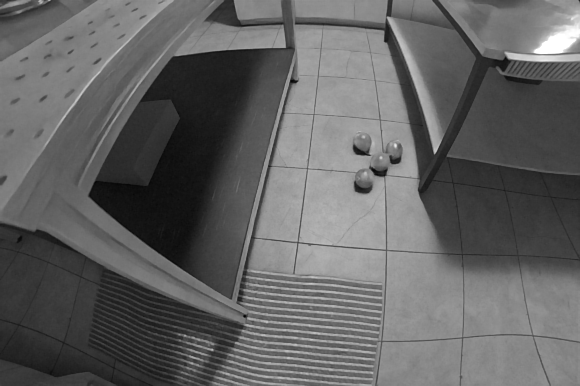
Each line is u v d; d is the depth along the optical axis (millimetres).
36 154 149
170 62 1333
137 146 869
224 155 944
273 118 1009
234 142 969
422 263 928
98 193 931
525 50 441
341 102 1354
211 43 1825
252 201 845
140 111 967
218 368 809
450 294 855
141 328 888
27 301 962
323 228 1036
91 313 925
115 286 975
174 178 919
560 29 475
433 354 760
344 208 1067
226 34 1876
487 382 672
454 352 747
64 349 844
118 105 259
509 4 569
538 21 504
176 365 816
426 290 878
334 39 1689
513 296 797
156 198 887
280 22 1873
